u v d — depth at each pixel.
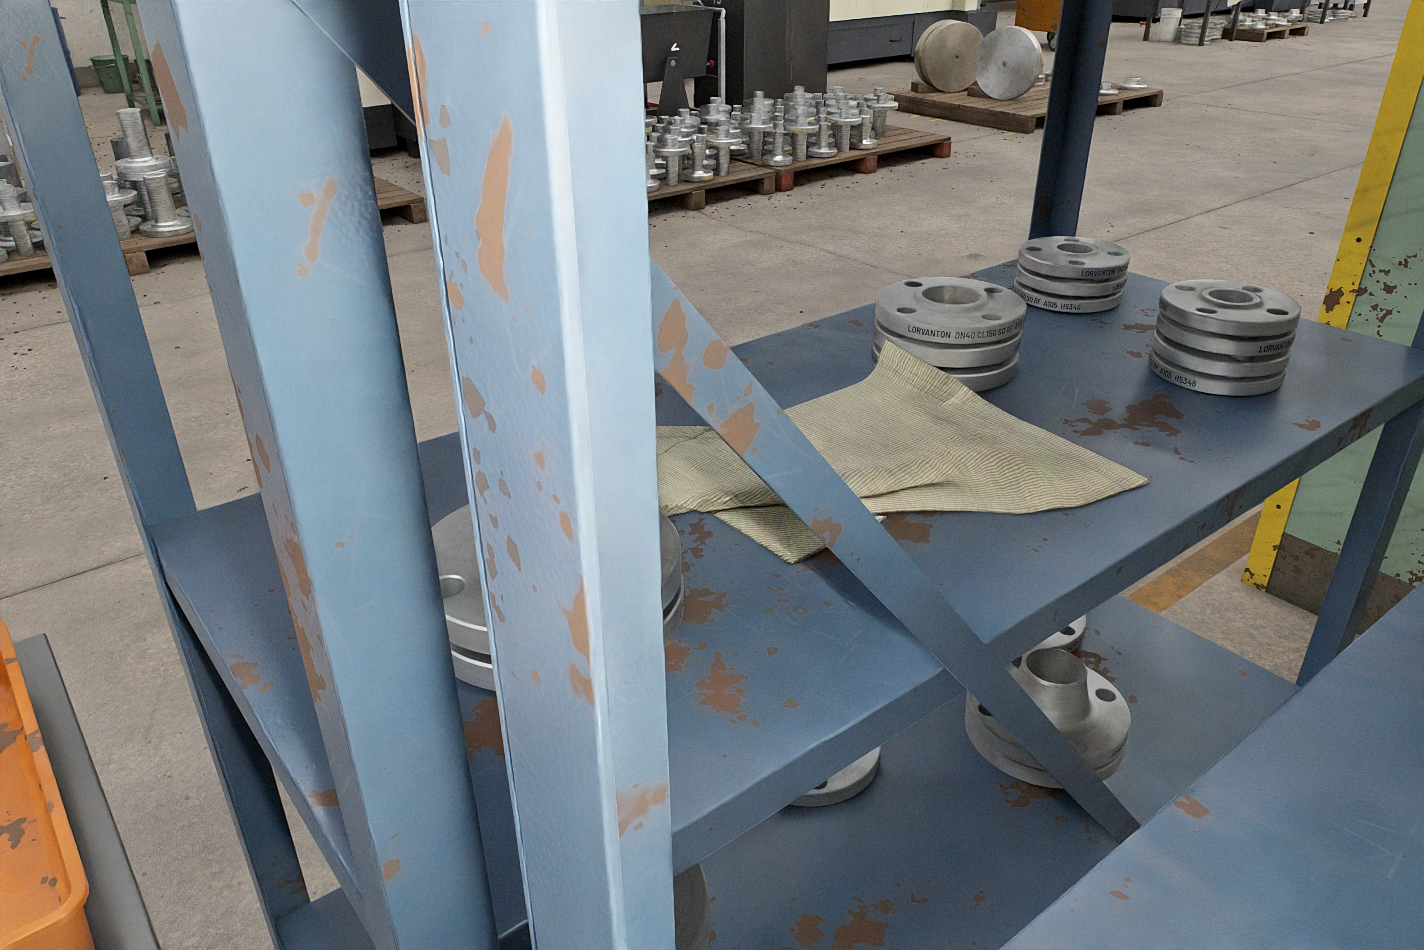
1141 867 0.444
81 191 0.601
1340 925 0.418
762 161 5.340
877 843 0.958
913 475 0.707
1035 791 1.012
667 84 5.792
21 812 0.549
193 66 0.231
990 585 0.627
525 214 0.128
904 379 0.872
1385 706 0.530
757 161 5.353
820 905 0.899
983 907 0.896
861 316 1.034
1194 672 1.165
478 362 0.154
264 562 0.656
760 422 0.385
